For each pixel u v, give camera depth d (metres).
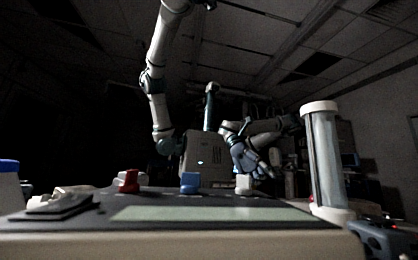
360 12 1.790
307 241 0.071
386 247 0.112
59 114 4.128
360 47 2.300
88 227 0.064
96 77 3.603
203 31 2.170
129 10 1.925
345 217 0.200
